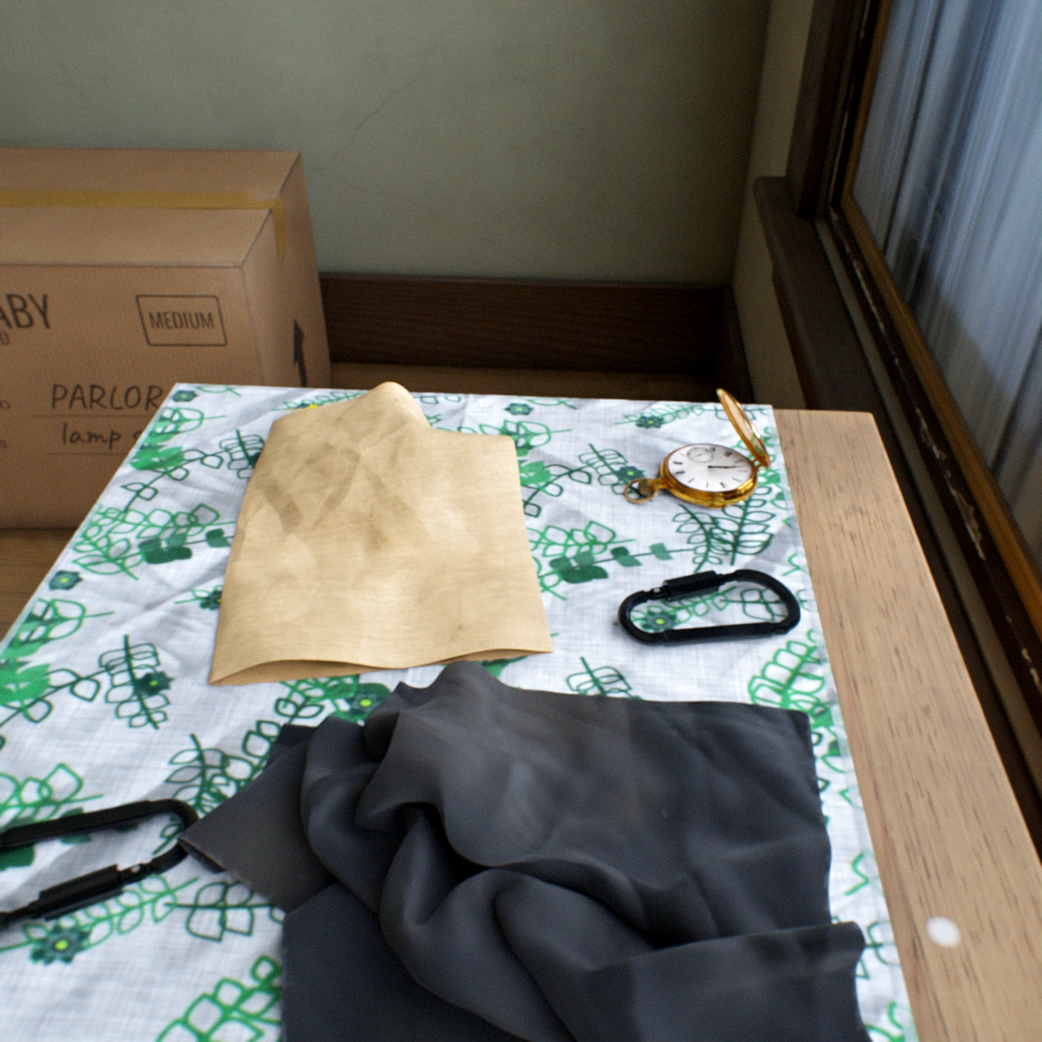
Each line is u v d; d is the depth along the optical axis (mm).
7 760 383
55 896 327
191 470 530
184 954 323
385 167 1669
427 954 288
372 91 1598
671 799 366
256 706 403
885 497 513
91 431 1386
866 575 466
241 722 397
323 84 1597
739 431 530
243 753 385
